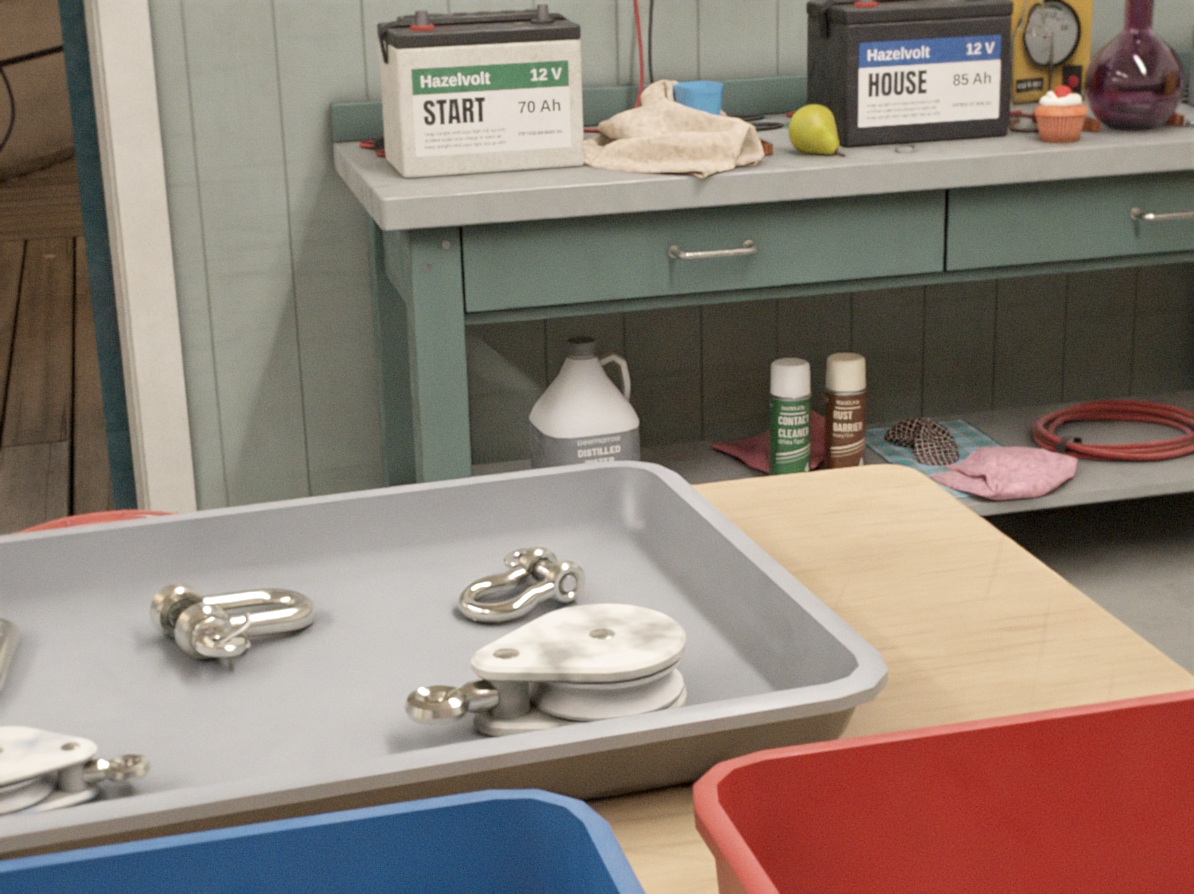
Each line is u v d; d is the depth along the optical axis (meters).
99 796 0.670
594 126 3.100
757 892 0.435
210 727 0.719
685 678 0.749
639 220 2.679
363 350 3.140
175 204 2.998
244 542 0.854
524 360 3.213
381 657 0.776
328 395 3.147
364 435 3.182
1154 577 3.124
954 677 0.753
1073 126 2.804
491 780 0.639
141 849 0.461
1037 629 0.795
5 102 7.667
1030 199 2.818
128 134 2.940
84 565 0.836
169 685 0.756
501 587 0.826
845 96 2.807
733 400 3.328
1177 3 3.321
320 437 3.164
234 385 3.103
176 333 3.045
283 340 3.102
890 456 3.175
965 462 3.112
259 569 0.856
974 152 2.760
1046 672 0.755
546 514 0.893
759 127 3.001
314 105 3.008
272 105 2.992
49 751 0.662
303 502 0.864
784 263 2.751
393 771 0.617
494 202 2.584
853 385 2.986
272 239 3.051
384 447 3.103
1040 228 2.835
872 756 0.504
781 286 2.776
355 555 0.868
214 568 0.851
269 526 0.857
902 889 0.515
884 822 0.509
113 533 0.838
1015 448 3.096
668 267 2.709
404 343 3.039
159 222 2.989
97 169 3.114
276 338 3.098
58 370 4.528
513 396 3.227
